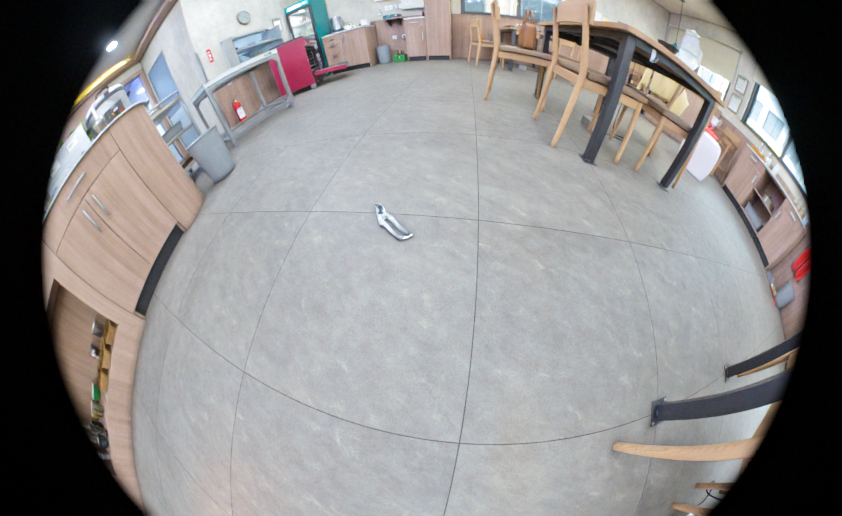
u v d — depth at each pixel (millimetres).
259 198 820
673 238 553
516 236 601
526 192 704
